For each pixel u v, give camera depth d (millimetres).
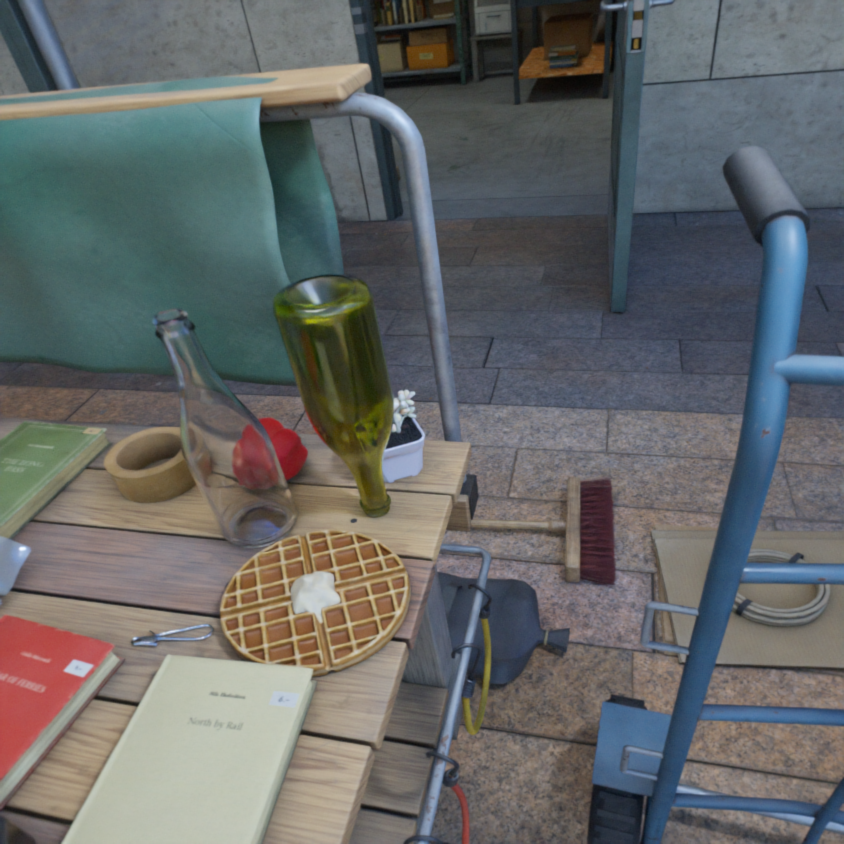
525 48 6436
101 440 921
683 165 3074
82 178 675
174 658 607
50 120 651
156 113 621
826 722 684
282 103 596
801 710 692
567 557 1495
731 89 2831
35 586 733
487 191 3782
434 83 6580
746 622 1366
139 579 724
